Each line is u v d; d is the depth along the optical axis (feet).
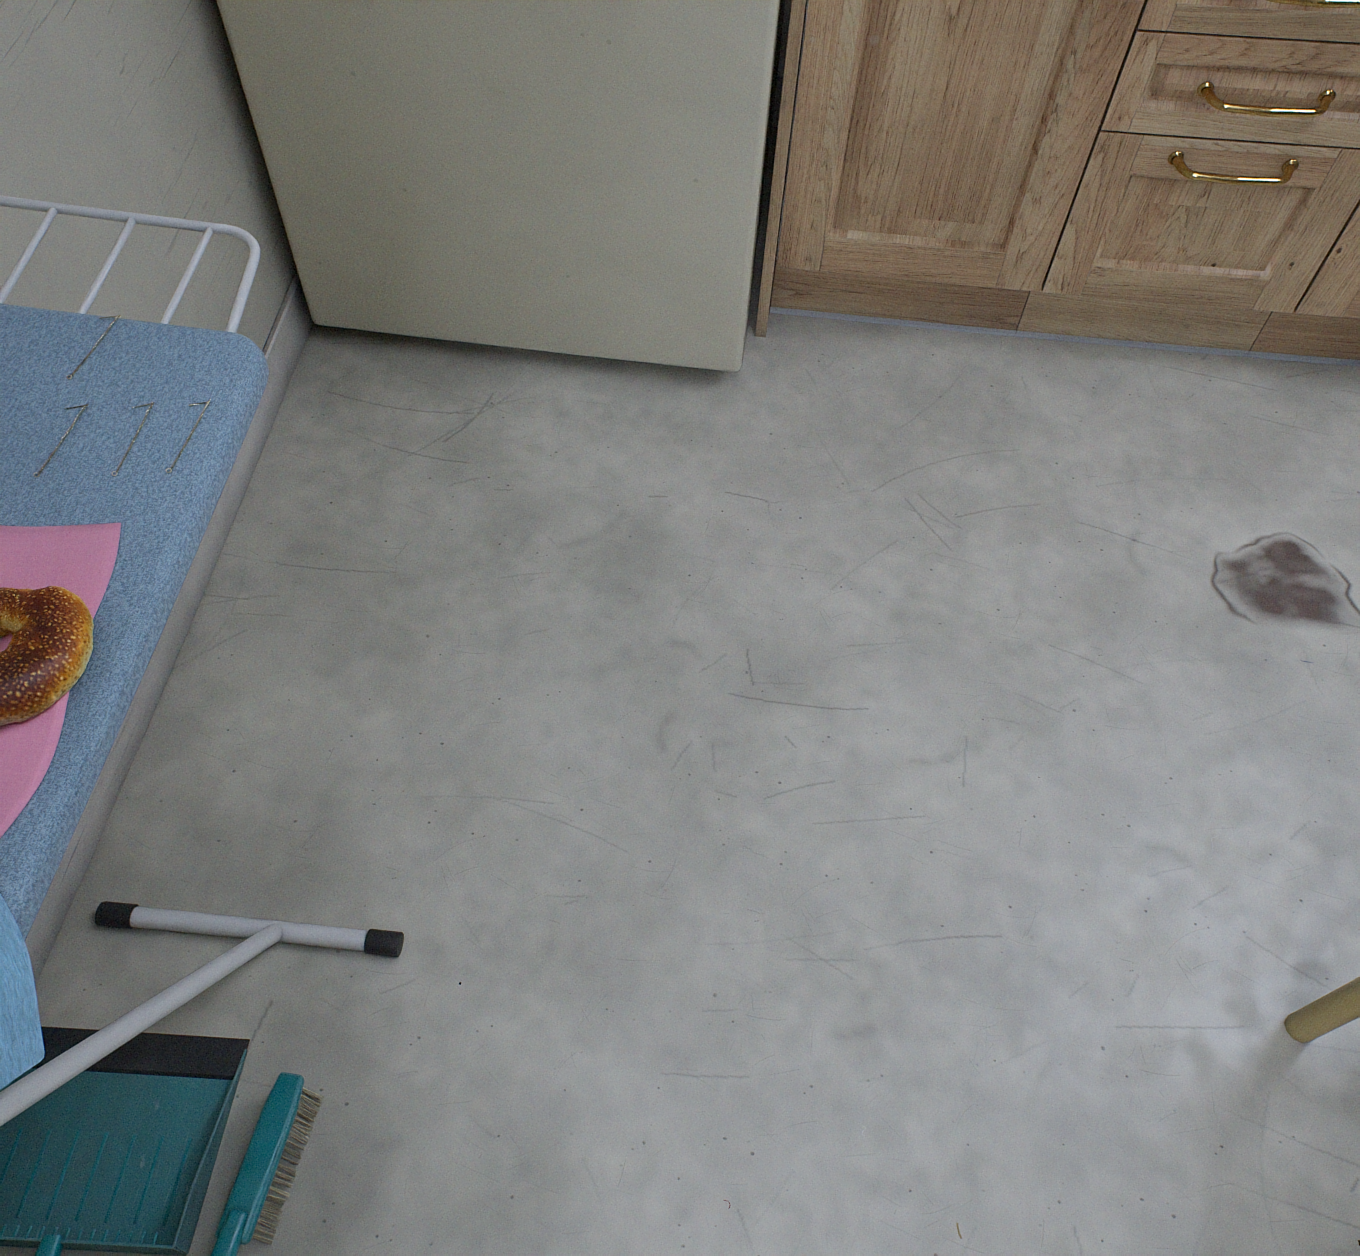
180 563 2.646
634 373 6.884
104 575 2.582
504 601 5.998
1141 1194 4.641
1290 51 5.474
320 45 5.440
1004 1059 4.881
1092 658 5.935
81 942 5.018
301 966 4.986
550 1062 4.810
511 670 5.782
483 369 6.857
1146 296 6.575
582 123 5.585
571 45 5.295
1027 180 6.093
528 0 5.162
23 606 2.448
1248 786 5.586
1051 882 5.294
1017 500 6.467
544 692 5.722
